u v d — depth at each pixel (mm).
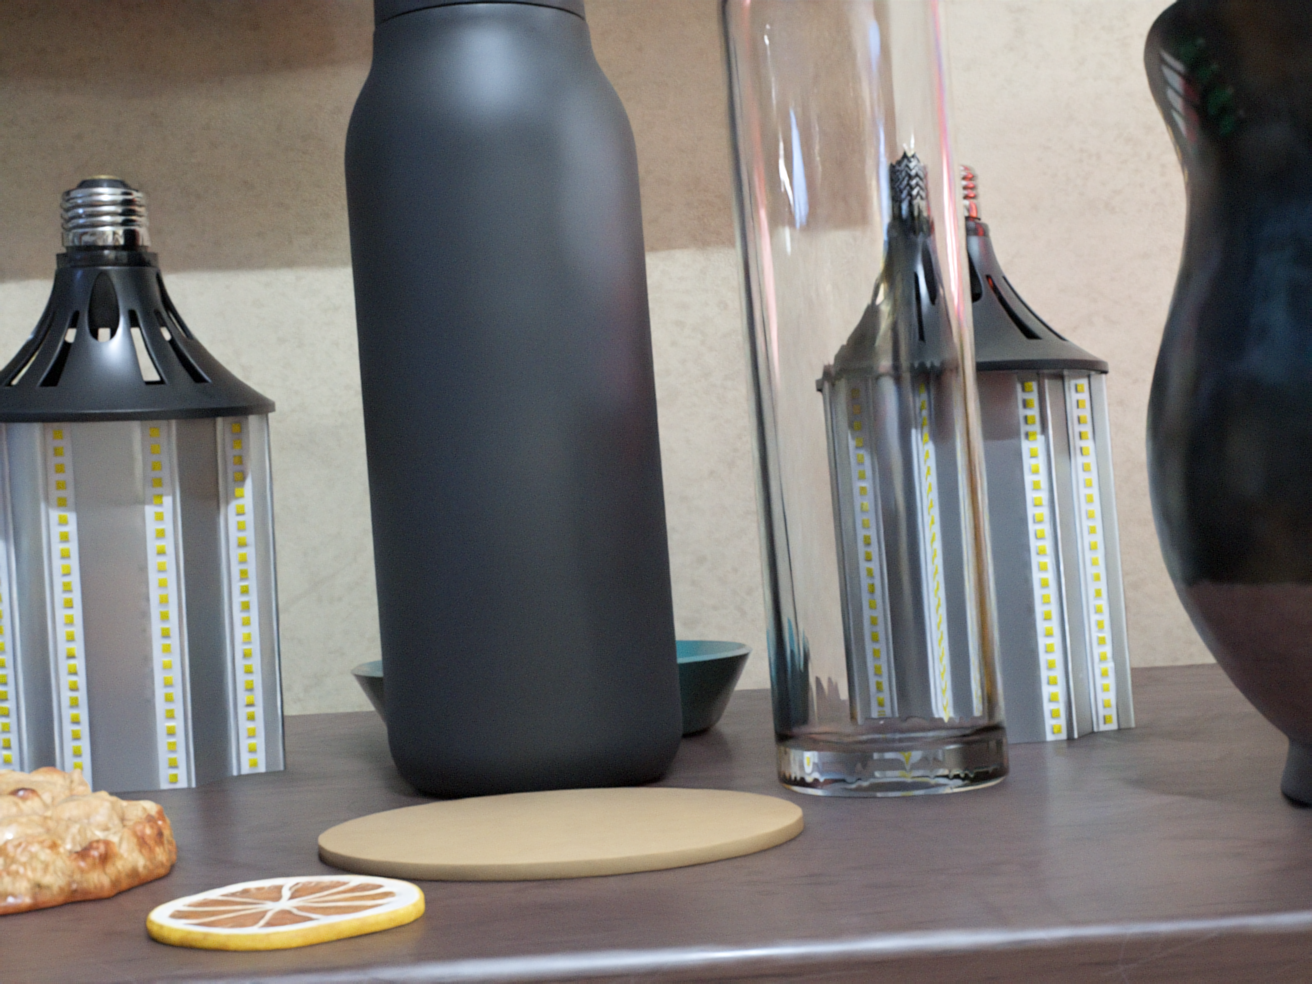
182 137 798
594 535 460
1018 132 813
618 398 467
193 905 332
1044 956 290
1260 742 493
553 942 298
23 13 797
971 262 533
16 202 795
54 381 548
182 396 499
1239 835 360
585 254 463
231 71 800
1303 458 357
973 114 812
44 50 797
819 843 375
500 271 456
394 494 467
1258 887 311
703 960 288
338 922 308
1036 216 812
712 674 565
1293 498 359
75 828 361
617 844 366
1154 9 816
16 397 495
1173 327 399
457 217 457
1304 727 385
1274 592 368
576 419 459
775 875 344
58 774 410
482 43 465
